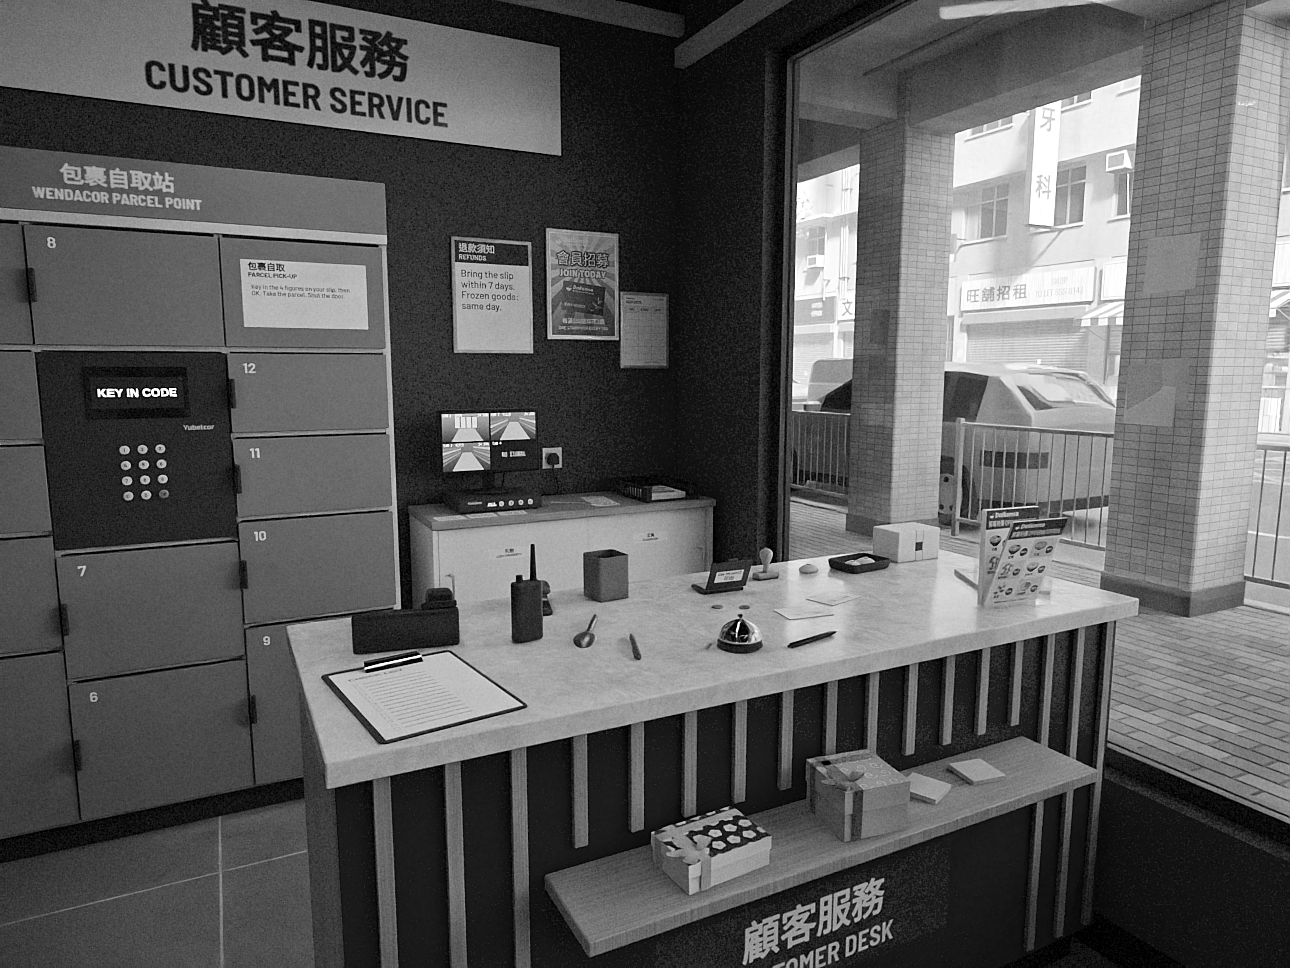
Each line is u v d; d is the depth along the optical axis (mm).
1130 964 2003
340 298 2652
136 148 2756
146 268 2403
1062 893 1940
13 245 2259
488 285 3333
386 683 1369
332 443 2691
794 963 1592
